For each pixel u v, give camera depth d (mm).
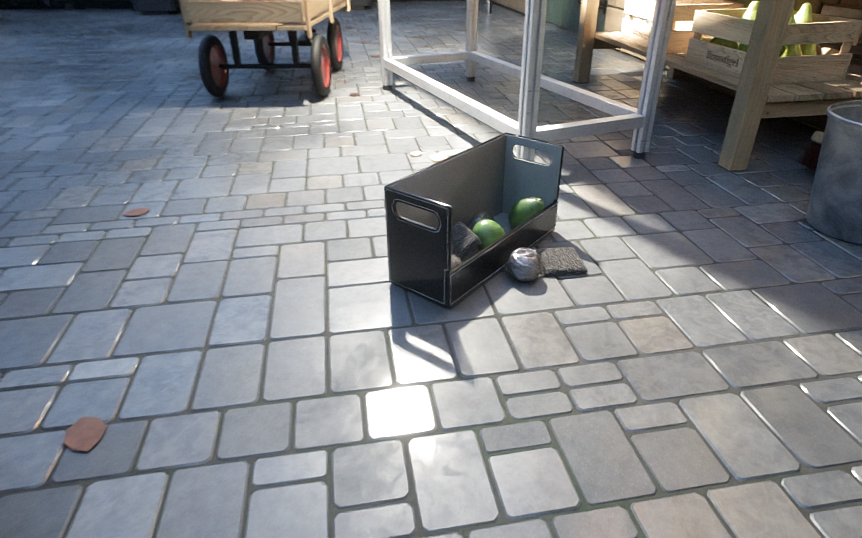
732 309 1086
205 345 1000
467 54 2696
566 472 758
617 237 1343
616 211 1470
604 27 3603
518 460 777
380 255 1273
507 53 3422
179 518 700
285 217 1446
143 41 3893
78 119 2233
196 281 1180
